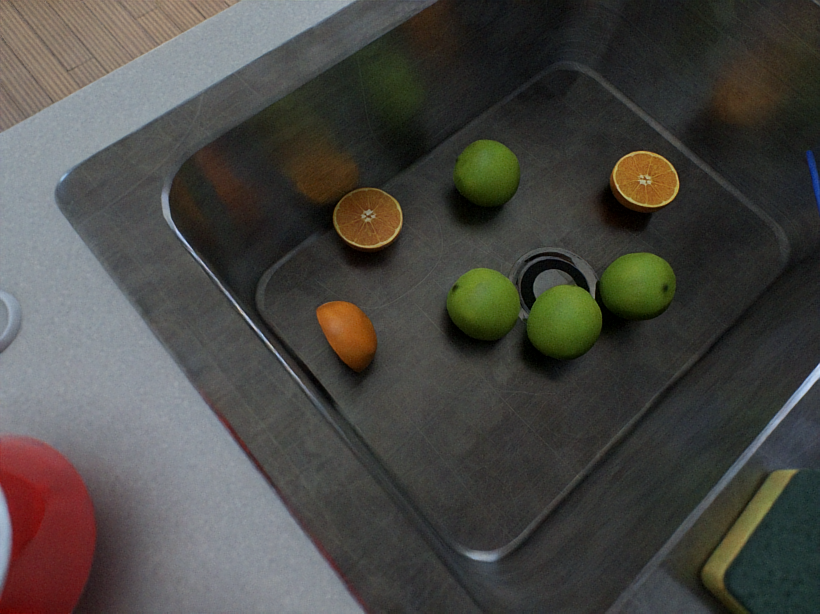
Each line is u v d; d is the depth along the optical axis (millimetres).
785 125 523
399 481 480
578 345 477
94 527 243
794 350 383
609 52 623
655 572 288
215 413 306
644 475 395
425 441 494
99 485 291
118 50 1530
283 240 528
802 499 277
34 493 216
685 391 483
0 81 1474
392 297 542
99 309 325
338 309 467
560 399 514
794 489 279
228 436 303
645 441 452
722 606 284
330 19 409
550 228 578
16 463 220
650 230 583
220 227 437
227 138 379
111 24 1562
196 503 290
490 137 615
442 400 508
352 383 510
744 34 503
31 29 1541
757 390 373
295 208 502
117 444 299
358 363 467
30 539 205
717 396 417
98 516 286
